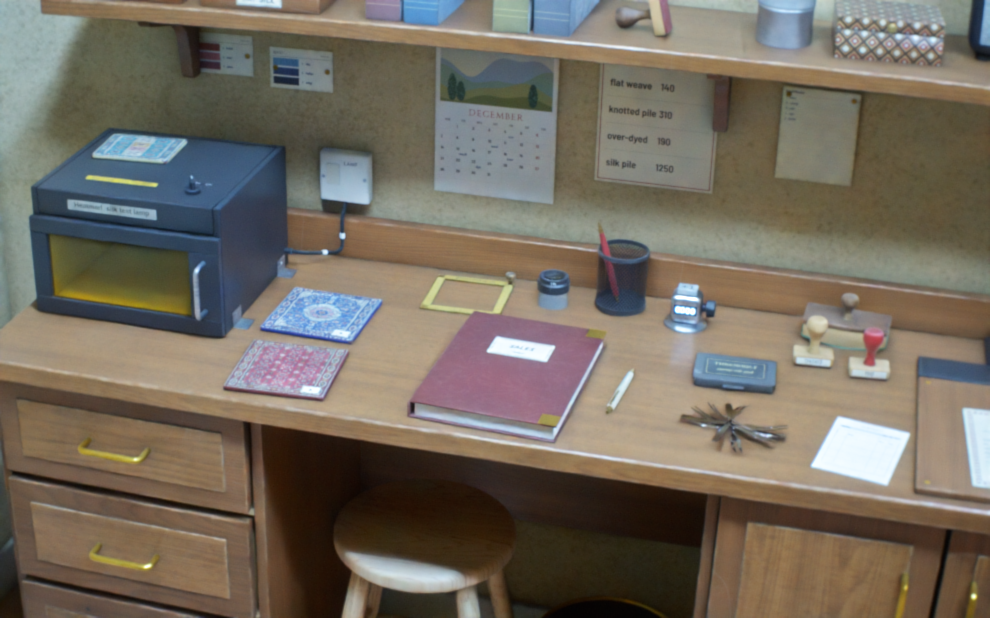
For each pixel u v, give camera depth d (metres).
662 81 2.478
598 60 2.240
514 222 2.658
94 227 2.456
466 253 2.674
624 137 2.535
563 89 2.538
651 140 2.524
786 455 2.162
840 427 2.225
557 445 2.191
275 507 2.469
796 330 2.499
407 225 2.692
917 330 2.491
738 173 2.508
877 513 2.075
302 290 2.611
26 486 2.521
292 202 2.767
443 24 2.313
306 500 2.617
